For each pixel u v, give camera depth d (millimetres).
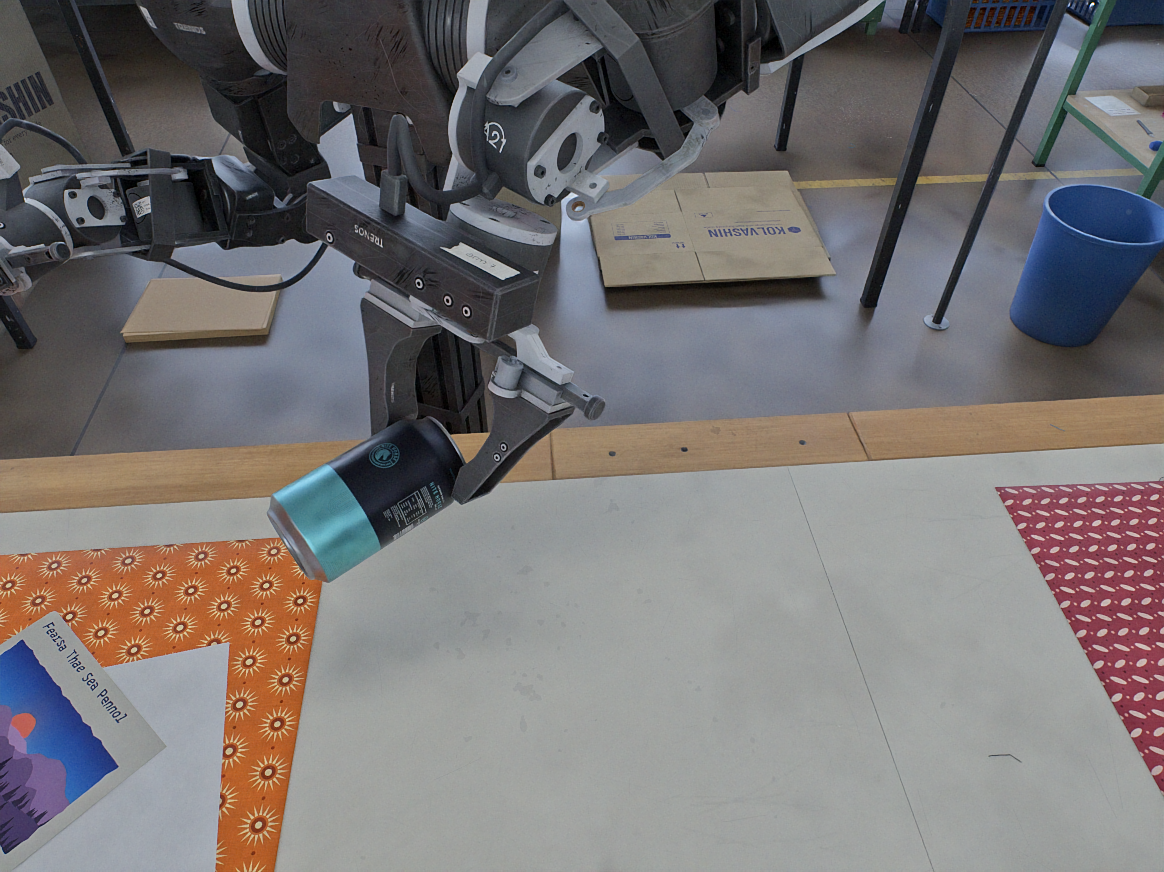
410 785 476
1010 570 584
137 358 2158
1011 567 586
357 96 606
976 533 608
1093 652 537
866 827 459
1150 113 2634
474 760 486
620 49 361
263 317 2246
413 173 359
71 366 2135
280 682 521
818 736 497
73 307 2319
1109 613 558
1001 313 2302
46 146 2596
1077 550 596
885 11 4096
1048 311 2143
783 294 2367
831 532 609
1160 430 686
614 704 512
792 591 571
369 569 584
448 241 364
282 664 530
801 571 583
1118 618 555
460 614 558
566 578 579
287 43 599
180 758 485
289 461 660
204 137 3086
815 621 554
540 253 410
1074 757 488
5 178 608
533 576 580
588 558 591
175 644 540
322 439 1945
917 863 446
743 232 2522
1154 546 598
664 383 2089
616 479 646
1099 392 2066
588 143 398
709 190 2710
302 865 445
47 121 2580
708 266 2389
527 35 363
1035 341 2213
